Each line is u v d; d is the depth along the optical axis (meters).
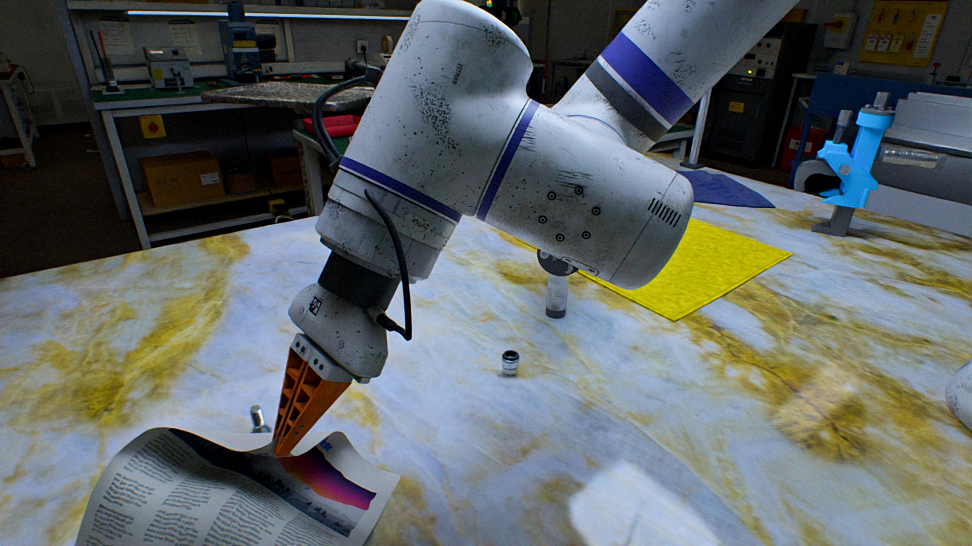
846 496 0.505
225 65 3.255
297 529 0.381
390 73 0.352
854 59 4.641
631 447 0.558
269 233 1.063
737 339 0.759
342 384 0.380
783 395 0.645
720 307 0.844
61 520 0.450
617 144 0.367
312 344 0.390
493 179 0.346
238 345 0.703
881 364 0.712
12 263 2.688
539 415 0.599
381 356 0.362
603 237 0.351
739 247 1.068
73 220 3.264
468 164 0.345
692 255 1.023
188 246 0.992
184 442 0.415
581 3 6.957
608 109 0.449
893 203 1.980
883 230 1.205
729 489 0.510
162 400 0.598
